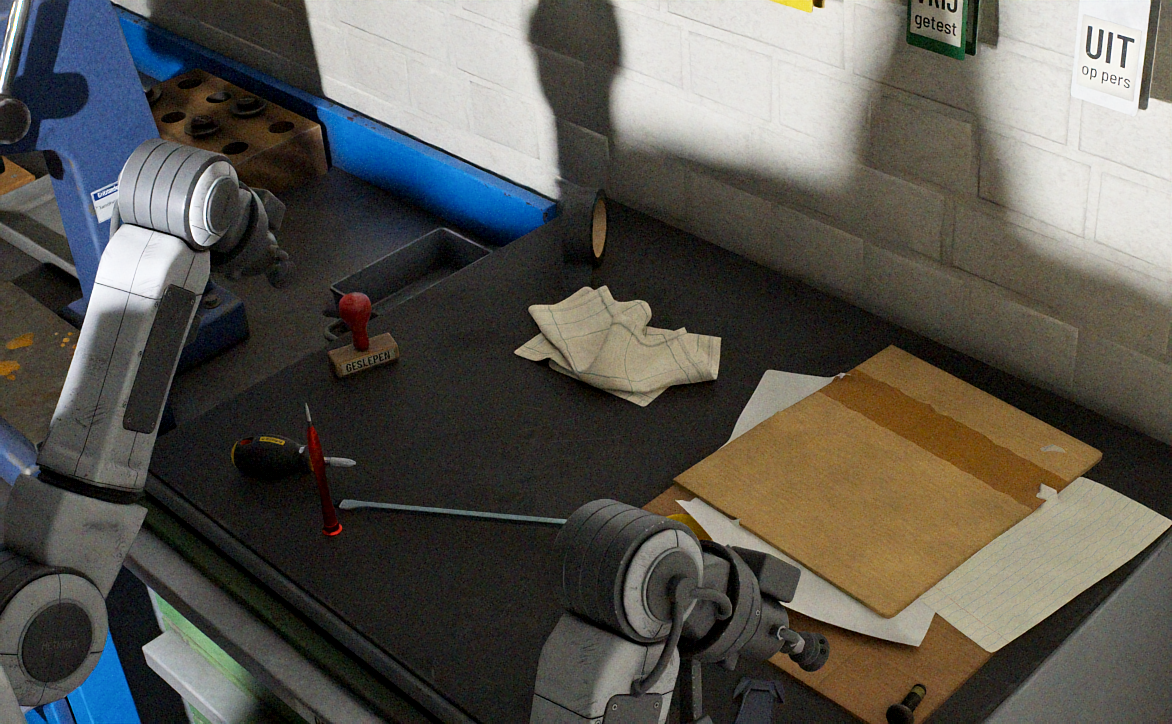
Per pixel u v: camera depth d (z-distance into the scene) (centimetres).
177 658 143.4
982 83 131.5
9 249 194.7
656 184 167.0
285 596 127.3
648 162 166.4
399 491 133.6
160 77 230.6
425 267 182.6
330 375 147.8
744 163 156.1
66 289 186.2
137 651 171.1
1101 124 125.0
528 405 142.2
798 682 113.5
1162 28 117.2
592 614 87.9
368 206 197.4
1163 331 129.6
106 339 109.2
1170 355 130.5
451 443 138.5
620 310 148.7
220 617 128.4
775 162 153.1
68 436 108.7
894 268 148.0
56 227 198.2
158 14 228.9
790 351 146.4
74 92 153.5
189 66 222.7
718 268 158.5
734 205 159.9
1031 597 118.2
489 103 181.5
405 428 140.6
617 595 85.7
